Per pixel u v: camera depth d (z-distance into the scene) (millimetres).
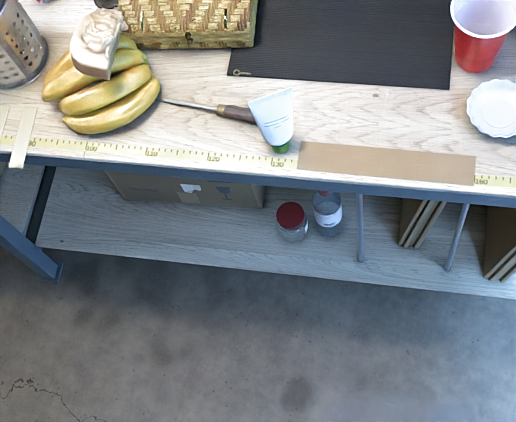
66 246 1914
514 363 1835
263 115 1061
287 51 1224
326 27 1232
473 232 1795
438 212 1579
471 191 1099
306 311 1948
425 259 1785
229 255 1850
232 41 1221
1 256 2116
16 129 1237
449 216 1818
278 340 1929
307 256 1824
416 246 1778
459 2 1105
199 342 1952
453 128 1140
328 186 1149
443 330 1886
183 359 1941
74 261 2083
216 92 1216
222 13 1191
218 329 1959
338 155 1146
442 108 1155
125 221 1920
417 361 1866
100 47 1101
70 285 2057
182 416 1886
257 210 1886
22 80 1253
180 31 1210
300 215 1765
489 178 1102
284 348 1919
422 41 1199
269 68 1216
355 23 1228
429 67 1180
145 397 1916
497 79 1138
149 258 1886
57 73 1201
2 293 2073
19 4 1185
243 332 1948
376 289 1947
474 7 1131
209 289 2004
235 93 1211
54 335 2009
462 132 1136
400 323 1906
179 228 1894
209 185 1794
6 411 1947
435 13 1216
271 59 1222
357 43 1213
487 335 1868
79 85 1173
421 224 1668
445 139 1135
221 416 1874
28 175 2007
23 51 1291
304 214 1769
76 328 2008
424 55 1189
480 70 1161
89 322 2010
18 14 1246
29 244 1900
